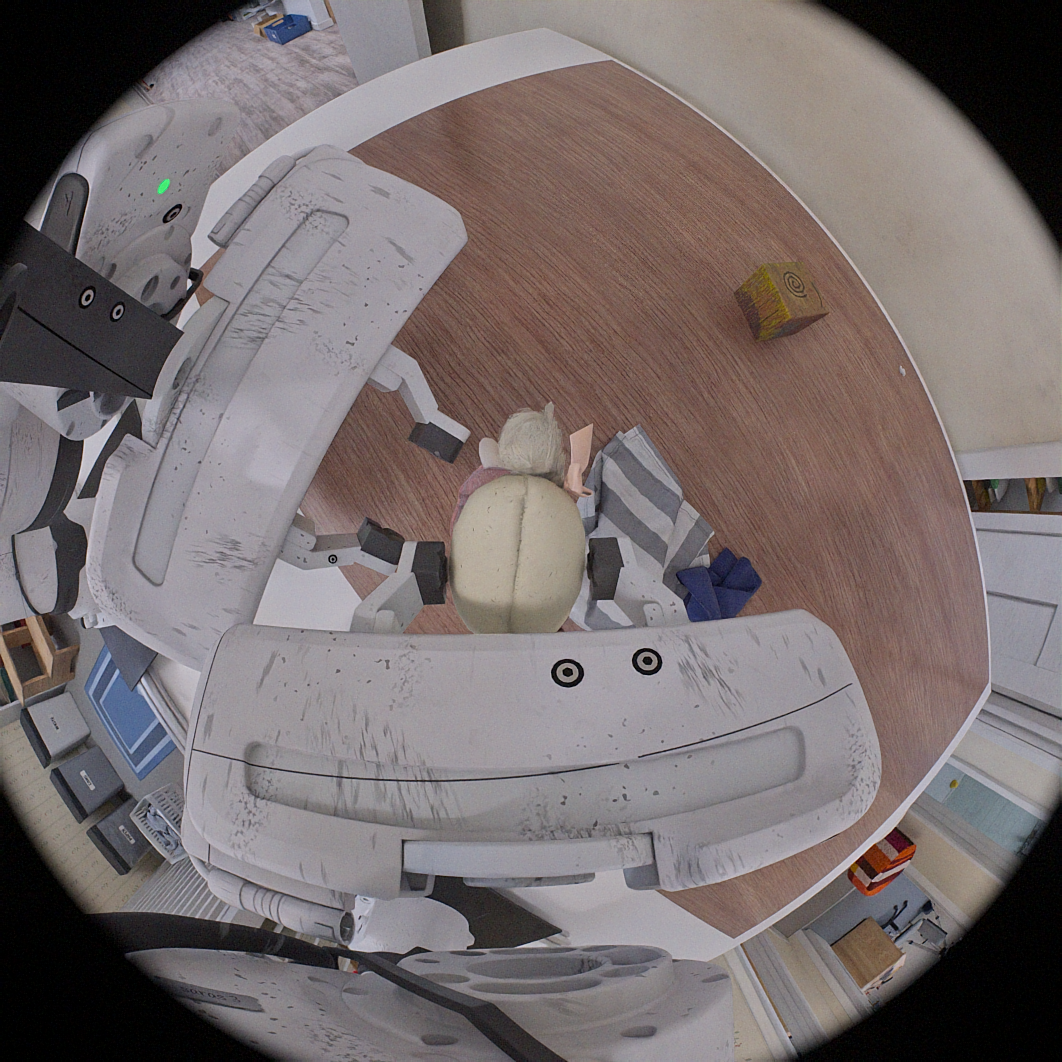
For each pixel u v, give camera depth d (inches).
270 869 2.20
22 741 23.65
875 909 55.68
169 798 41.11
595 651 4.15
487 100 14.59
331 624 15.56
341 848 2.48
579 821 2.93
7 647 26.47
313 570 15.46
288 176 3.69
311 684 3.71
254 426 4.34
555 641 4.27
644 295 15.40
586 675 3.95
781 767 3.10
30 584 6.46
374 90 14.27
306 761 3.16
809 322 13.76
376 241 4.37
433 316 15.15
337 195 3.84
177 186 2.18
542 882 2.49
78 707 44.29
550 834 2.77
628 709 3.66
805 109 10.61
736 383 15.67
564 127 14.86
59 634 43.59
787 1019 17.24
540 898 16.48
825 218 16.86
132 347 2.38
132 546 3.69
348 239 4.18
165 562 4.10
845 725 3.09
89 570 3.10
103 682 44.37
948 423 17.57
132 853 33.09
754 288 13.86
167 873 39.02
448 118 14.59
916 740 17.11
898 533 16.29
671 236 15.32
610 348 15.44
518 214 15.06
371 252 4.39
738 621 4.41
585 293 15.32
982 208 5.59
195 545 4.24
